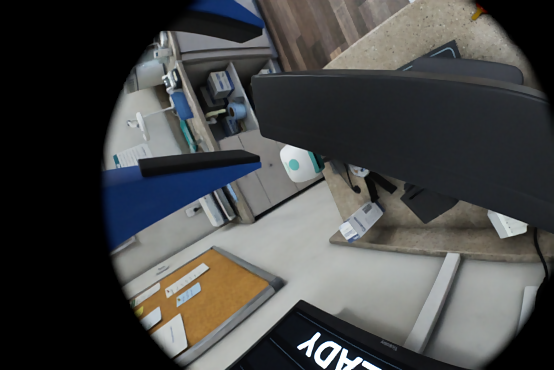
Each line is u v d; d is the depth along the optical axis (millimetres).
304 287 524
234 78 1547
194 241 1674
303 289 517
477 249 373
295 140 160
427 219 408
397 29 368
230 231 1516
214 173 54
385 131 109
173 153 1628
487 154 82
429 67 332
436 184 104
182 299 681
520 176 77
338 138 132
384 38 391
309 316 323
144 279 1189
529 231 345
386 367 202
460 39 310
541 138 66
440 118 89
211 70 1487
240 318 477
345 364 223
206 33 50
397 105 99
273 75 145
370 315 363
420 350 253
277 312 468
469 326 265
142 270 1375
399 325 320
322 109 130
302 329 300
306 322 312
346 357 231
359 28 1246
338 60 480
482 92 74
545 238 307
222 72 1534
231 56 1466
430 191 379
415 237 501
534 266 293
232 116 1622
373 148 119
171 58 1234
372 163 124
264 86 156
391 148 111
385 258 505
